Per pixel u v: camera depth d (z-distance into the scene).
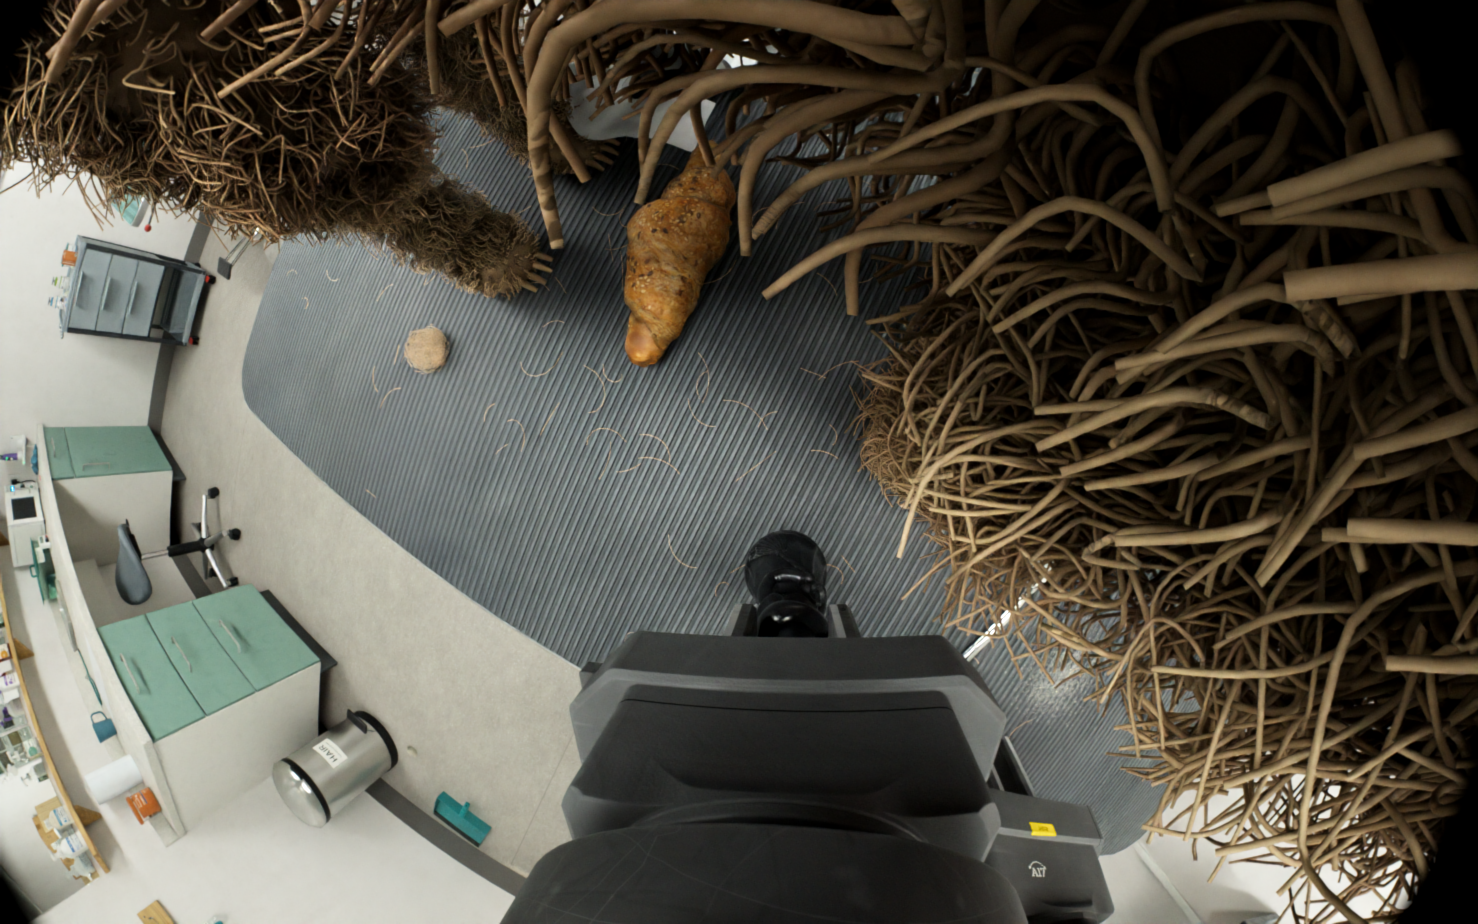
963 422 0.054
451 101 0.188
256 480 1.398
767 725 0.089
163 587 1.291
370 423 0.331
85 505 0.881
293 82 0.058
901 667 0.102
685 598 0.305
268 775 1.040
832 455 0.287
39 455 0.651
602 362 0.301
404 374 0.323
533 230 0.287
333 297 0.331
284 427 0.350
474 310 0.311
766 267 0.283
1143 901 0.404
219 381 1.419
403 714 1.354
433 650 1.303
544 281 0.294
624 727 0.089
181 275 1.317
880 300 0.275
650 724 0.090
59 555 0.583
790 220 0.279
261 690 0.990
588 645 0.317
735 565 0.299
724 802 0.061
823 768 0.074
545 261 0.302
